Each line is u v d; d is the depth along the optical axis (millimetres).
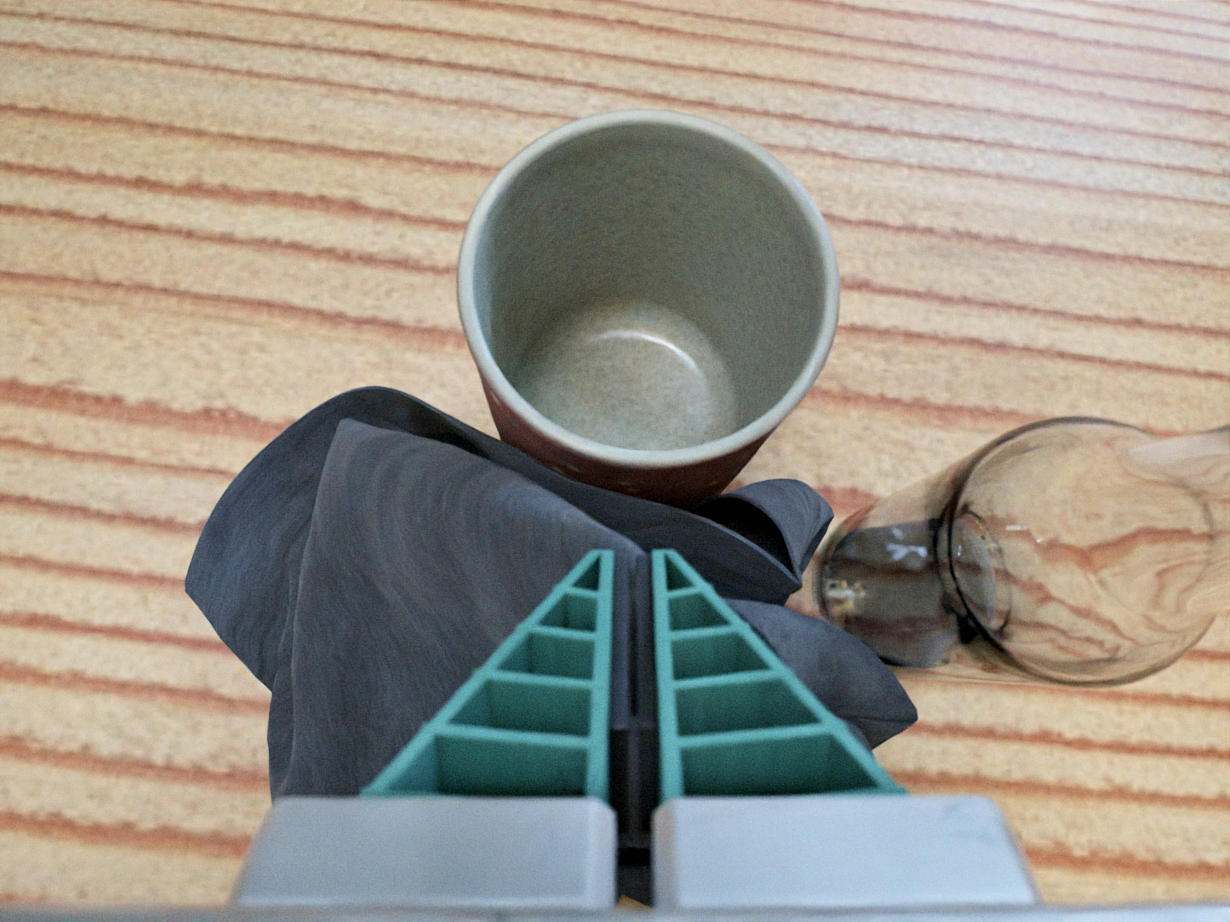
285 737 220
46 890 217
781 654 151
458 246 261
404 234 261
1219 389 266
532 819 68
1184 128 285
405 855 65
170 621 233
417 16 278
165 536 238
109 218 257
